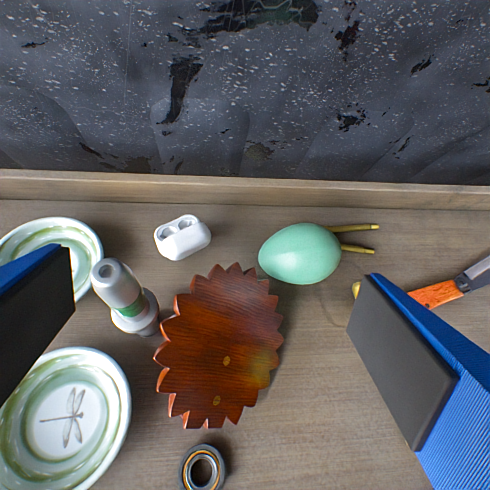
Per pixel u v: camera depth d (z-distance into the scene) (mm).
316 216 350
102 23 207
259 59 239
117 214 320
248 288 244
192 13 202
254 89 269
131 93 270
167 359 193
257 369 245
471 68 253
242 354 235
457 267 338
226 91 271
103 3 194
